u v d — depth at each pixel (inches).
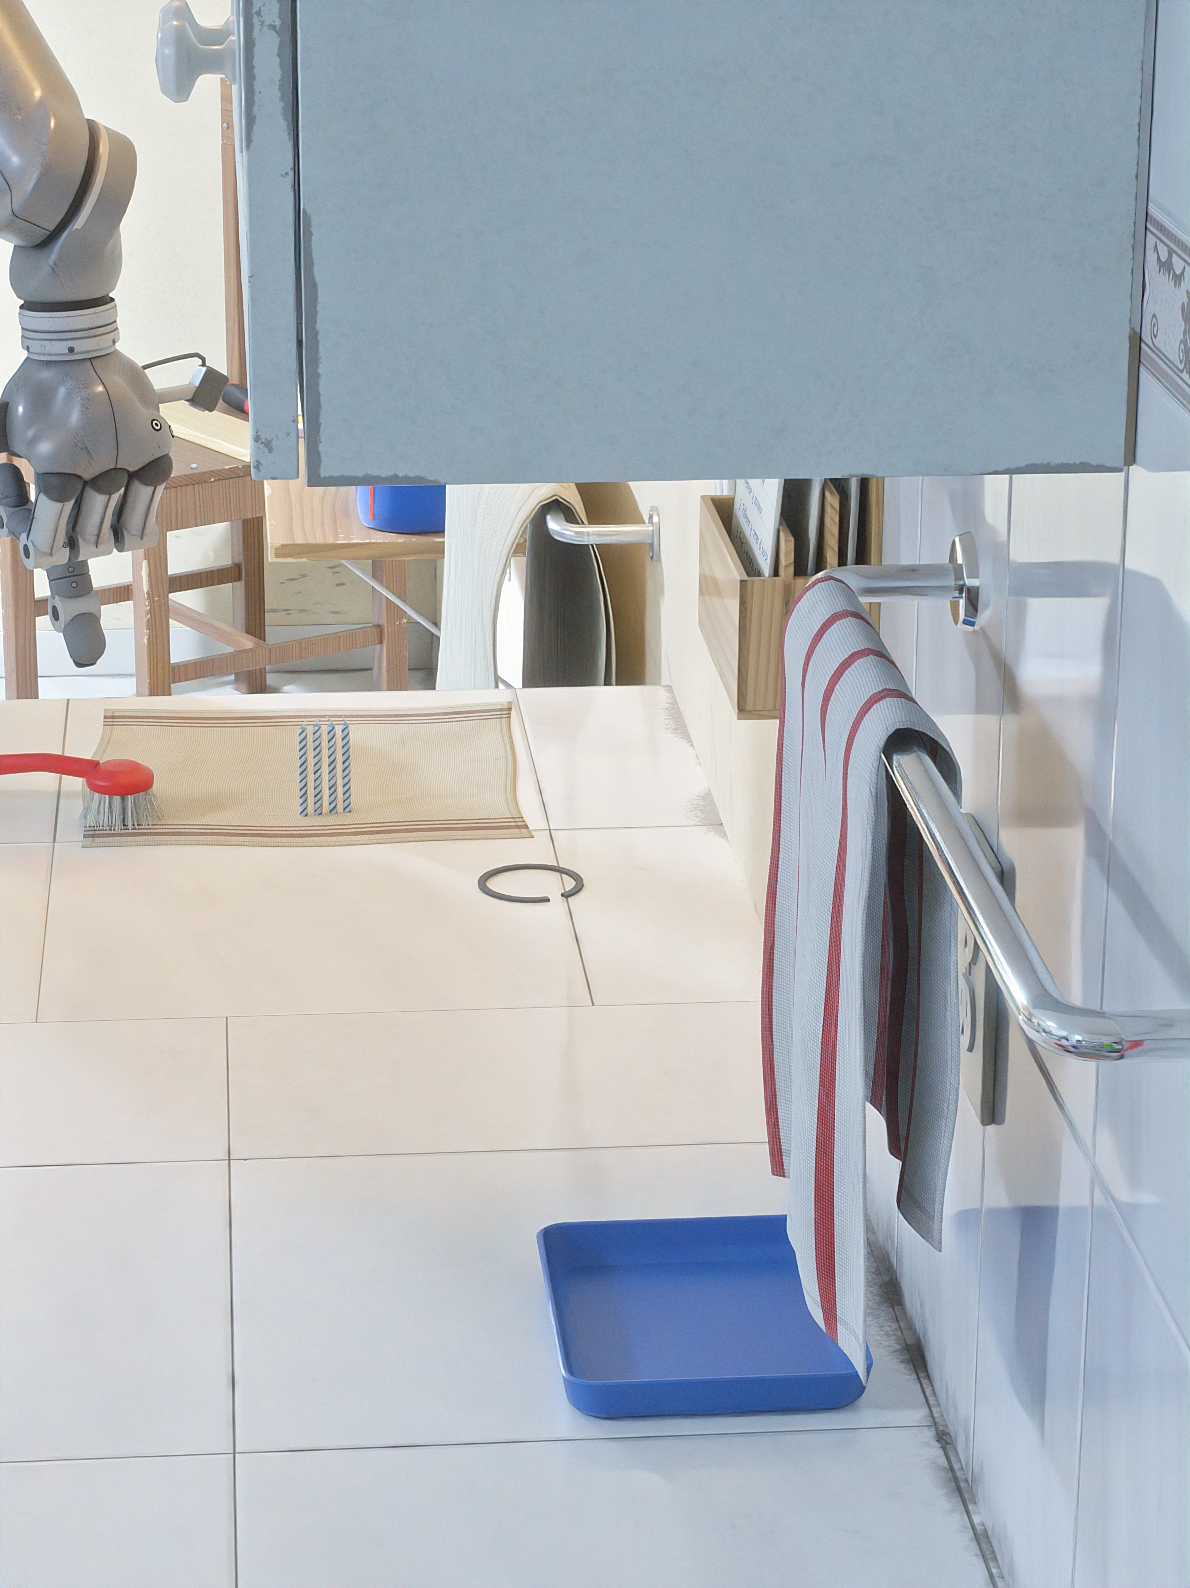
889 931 64.70
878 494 74.86
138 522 98.33
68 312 95.72
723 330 53.01
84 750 105.95
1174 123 51.49
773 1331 73.65
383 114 51.68
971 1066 66.19
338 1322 74.25
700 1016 88.57
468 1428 70.36
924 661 70.98
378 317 52.52
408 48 51.44
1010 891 63.64
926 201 52.71
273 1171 80.62
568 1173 80.61
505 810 101.48
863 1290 60.89
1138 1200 55.11
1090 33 52.20
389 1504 67.79
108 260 95.70
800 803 63.67
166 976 90.65
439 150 51.90
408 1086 84.76
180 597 233.72
